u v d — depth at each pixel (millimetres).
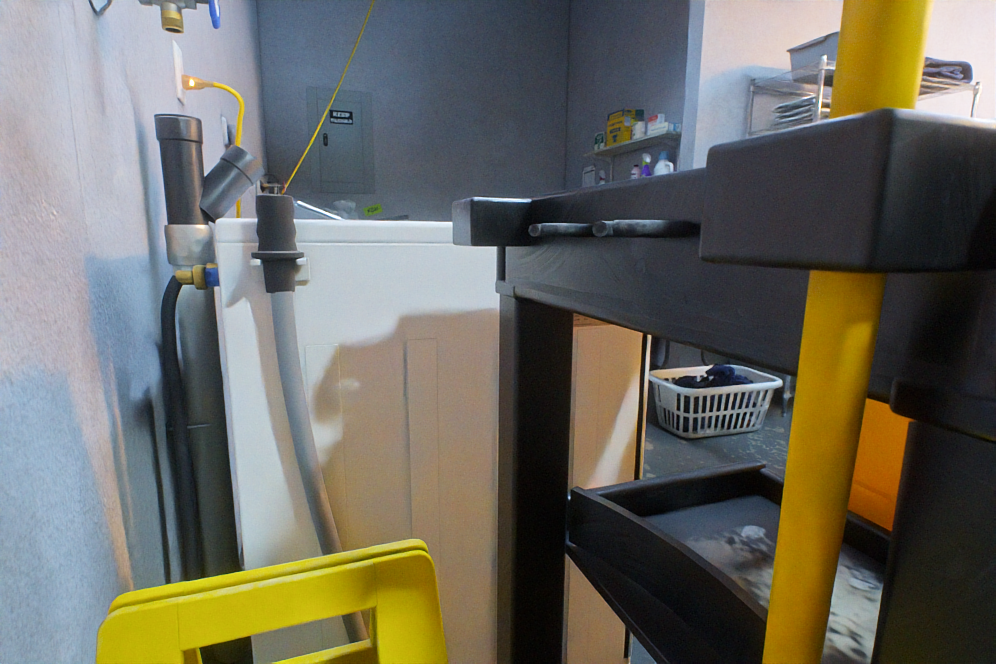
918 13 149
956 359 183
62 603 503
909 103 157
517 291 562
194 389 908
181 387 737
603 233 322
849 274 175
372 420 774
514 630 651
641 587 580
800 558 213
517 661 660
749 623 439
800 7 3009
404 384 782
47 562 480
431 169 4571
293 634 790
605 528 607
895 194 146
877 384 210
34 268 487
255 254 638
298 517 762
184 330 890
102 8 677
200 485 941
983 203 160
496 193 4808
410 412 791
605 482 940
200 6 1479
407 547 364
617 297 381
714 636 482
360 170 4367
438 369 796
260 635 773
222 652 1005
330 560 348
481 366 819
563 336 602
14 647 421
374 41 4241
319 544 754
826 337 184
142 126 855
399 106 4392
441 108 4511
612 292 387
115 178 715
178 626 306
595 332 878
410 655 347
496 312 812
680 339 320
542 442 617
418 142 4494
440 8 4369
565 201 448
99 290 637
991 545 179
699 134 2924
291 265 661
